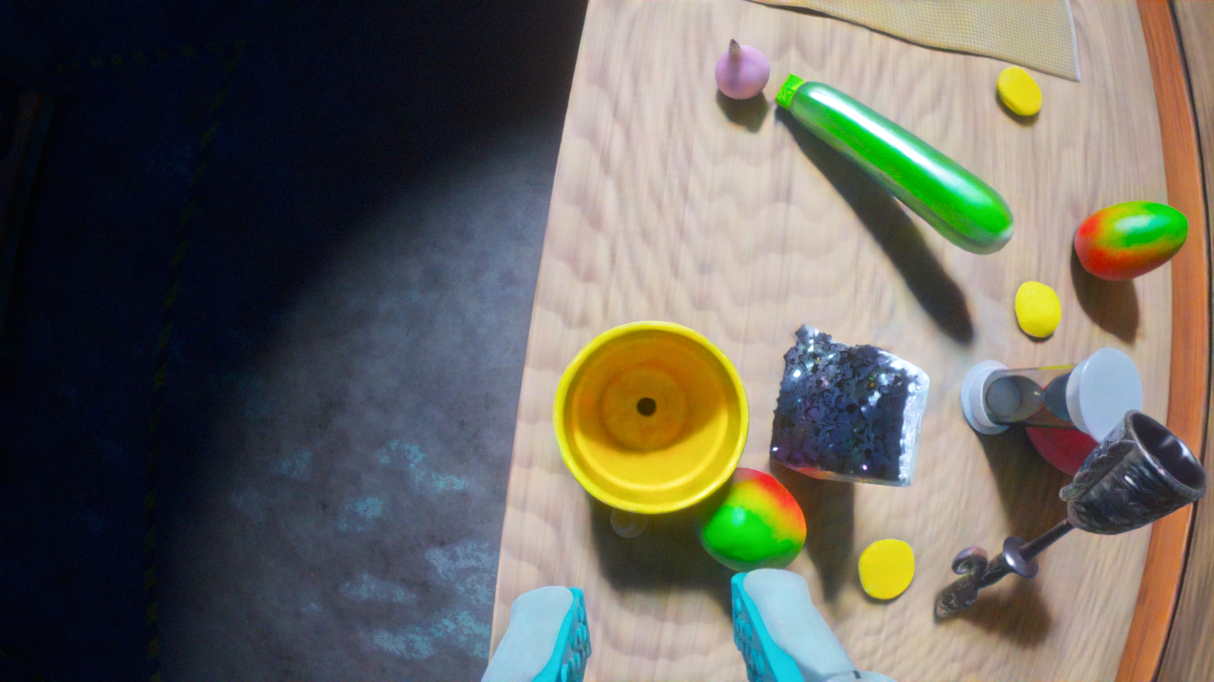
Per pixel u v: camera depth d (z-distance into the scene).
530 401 0.350
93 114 1.271
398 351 1.217
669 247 0.355
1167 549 0.319
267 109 1.257
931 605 0.340
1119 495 0.201
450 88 1.252
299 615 1.185
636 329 0.256
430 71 1.255
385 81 1.255
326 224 1.236
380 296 1.225
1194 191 0.325
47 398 1.222
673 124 0.359
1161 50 0.346
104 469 1.209
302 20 1.272
